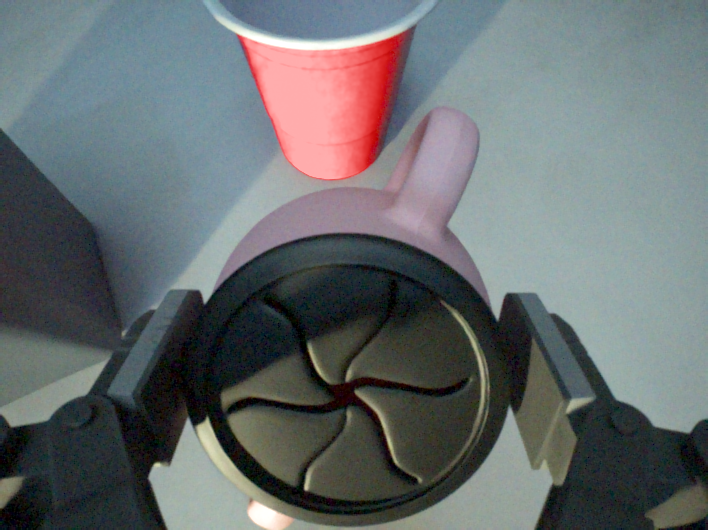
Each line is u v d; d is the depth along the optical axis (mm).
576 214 241
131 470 60
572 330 96
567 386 76
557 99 266
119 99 265
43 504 66
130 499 51
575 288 228
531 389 88
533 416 86
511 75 271
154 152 253
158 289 227
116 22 288
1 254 125
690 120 264
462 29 284
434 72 271
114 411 69
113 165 250
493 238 236
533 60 276
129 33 284
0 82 274
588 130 259
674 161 254
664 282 229
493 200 243
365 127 199
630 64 278
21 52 282
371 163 246
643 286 228
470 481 199
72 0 298
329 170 233
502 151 253
